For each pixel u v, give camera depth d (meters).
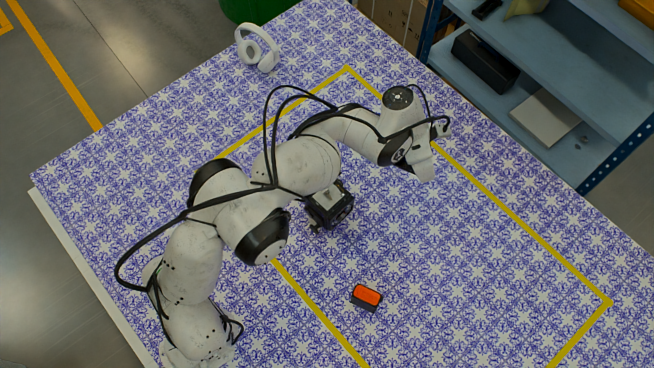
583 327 1.420
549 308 1.444
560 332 1.414
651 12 1.347
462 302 1.452
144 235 1.541
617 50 1.788
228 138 1.694
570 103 1.694
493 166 1.648
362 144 1.131
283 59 1.842
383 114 1.100
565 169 1.959
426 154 1.190
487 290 1.467
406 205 1.586
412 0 2.320
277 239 0.873
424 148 1.192
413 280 1.481
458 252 1.519
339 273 1.490
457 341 1.404
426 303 1.451
